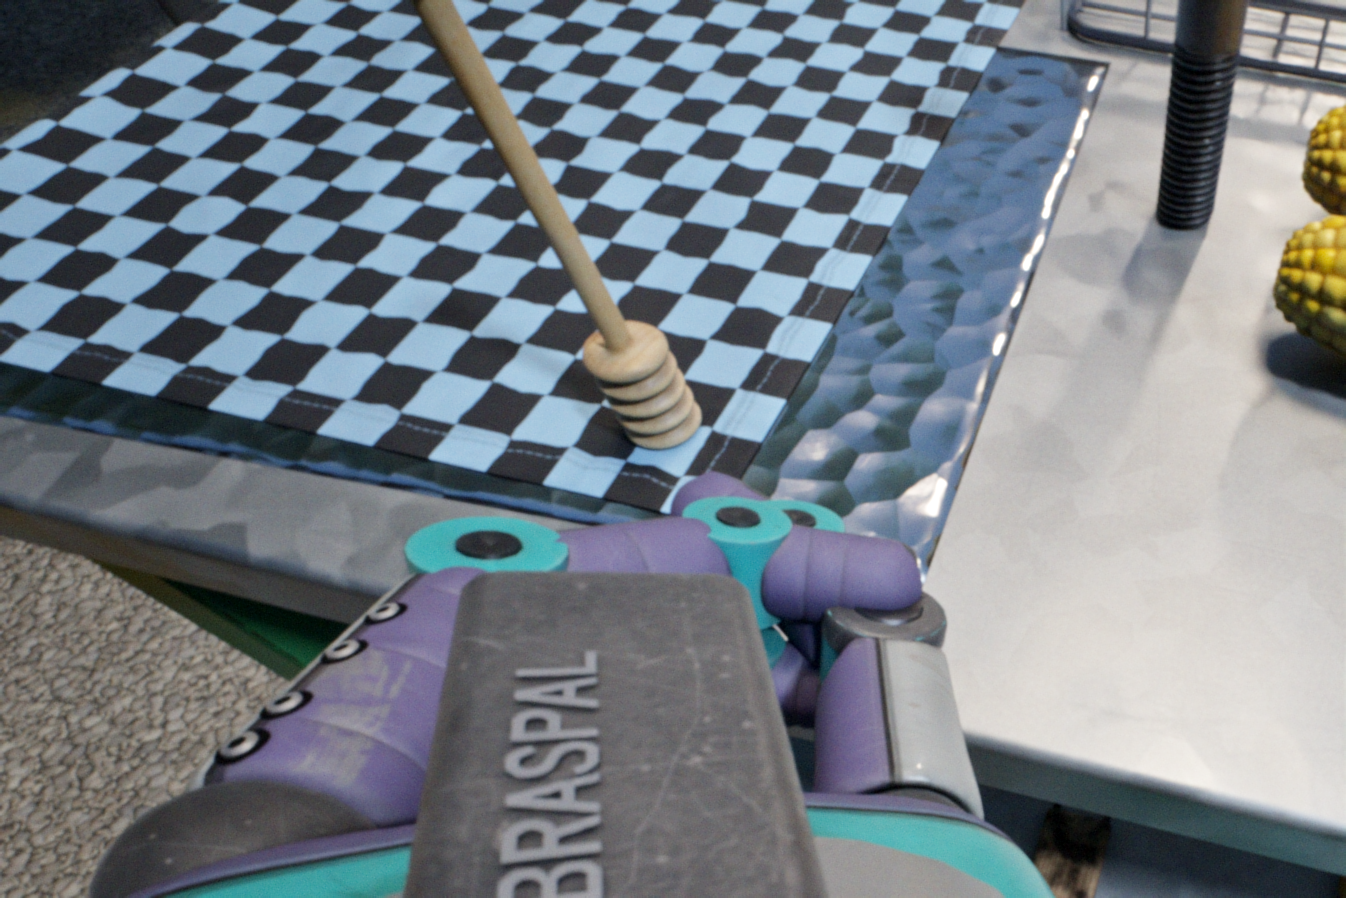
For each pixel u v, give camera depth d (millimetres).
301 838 59
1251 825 193
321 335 244
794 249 269
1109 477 231
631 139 293
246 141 285
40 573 1074
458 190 277
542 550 93
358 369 238
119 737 975
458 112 297
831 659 116
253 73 304
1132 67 328
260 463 222
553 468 224
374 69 308
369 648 74
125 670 1015
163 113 291
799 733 215
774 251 268
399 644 75
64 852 912
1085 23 333
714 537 106
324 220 268
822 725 102
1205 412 243
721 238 270
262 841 57
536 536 95
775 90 310
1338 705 200
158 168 277
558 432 230
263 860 53
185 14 1241
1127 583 215
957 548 218
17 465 220
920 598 122
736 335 250
